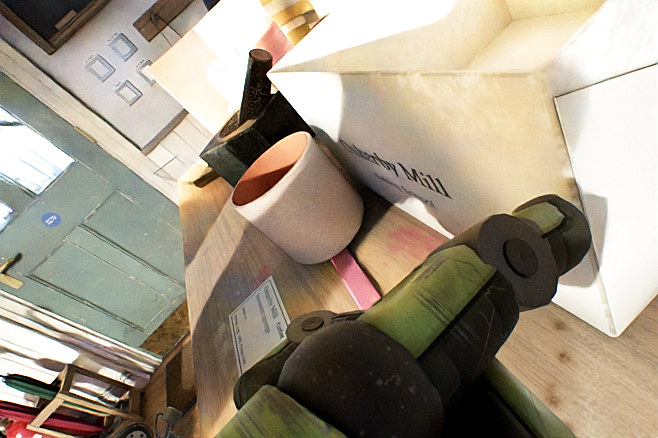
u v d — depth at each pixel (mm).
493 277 50
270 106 402
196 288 381
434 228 218
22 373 1726
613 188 85
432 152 127
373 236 254
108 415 1908
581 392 125
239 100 581
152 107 1611
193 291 381
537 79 63
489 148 94
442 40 303
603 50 66
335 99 170
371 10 268
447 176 134
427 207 193
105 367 1905
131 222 1759
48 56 1389
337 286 243
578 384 127
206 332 310
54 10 1341
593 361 128
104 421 1877
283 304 267
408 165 161
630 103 74
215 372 265
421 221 233
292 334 81
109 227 1722
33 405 1805
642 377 117
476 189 122
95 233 1694
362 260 244
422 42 296
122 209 1719
